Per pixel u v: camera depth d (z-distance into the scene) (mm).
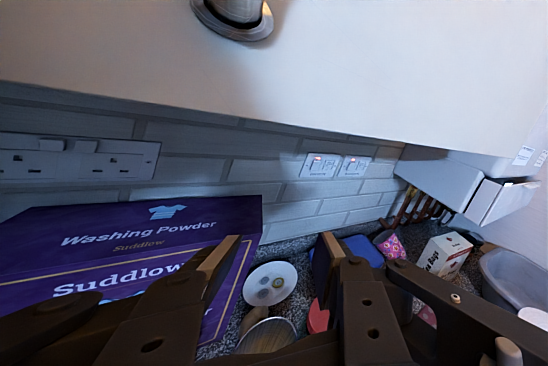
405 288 62
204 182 325
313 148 416
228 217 279
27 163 213
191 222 253
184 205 281
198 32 54
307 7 66
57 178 229
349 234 586
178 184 305
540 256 602
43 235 191
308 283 425
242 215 291
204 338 281
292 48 68
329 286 71
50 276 169
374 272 72
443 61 116
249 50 61
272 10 61
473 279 564
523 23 152
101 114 234
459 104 144
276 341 287
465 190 410
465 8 109
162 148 276
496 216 410
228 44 58
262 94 68
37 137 210
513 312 427
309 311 302
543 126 418
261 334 281
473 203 393
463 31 115
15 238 182
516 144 266
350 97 89
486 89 159
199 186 322
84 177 240
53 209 222
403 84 104
